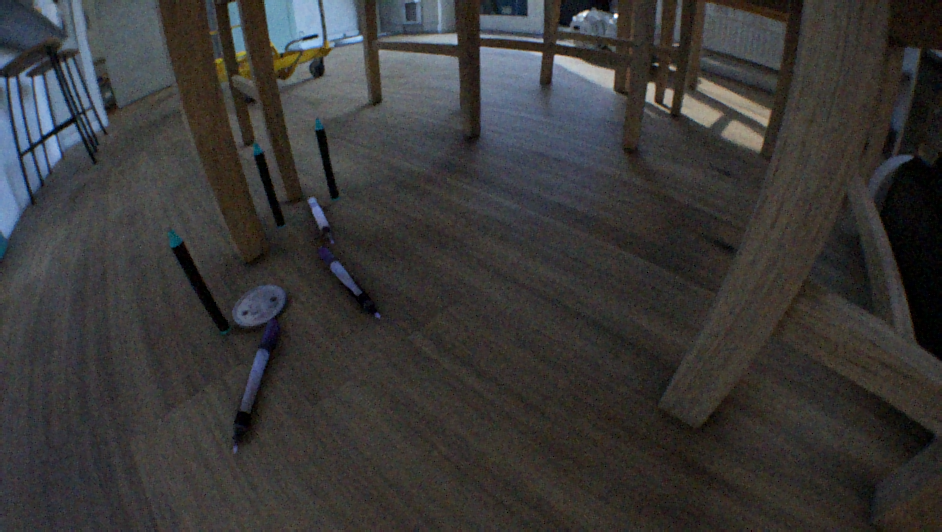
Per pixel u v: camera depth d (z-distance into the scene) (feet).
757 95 4.612
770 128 2.299
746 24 4.584
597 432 0.923
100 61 9.571
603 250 1.528
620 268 1.435
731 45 5.021
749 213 1.752
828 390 0.882
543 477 0.838
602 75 4.458
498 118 2.893
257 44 1.404
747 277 0.616
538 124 2.765
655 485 0.783
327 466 0.867
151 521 0.656
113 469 0.748
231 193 1.356
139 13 8.037
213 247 1.670
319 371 1.109
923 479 0.347
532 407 0.999
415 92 3.729
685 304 1.264
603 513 0.748
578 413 0.973
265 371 1.103
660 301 1.284
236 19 6.881
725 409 0.919
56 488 0.614
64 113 5.290
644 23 1.812
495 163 2.207
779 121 2.212
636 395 0.999
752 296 0.623
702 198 1.869
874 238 0.745
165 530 0.647
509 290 1.366
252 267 1.528
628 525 0.714
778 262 0.554
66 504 0.587
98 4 6.596
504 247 1.564
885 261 0.654
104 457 0.770
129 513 0.652
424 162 2.257
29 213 2.682
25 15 1.777
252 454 0.876
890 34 1.049
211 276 1.491
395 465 0.877
